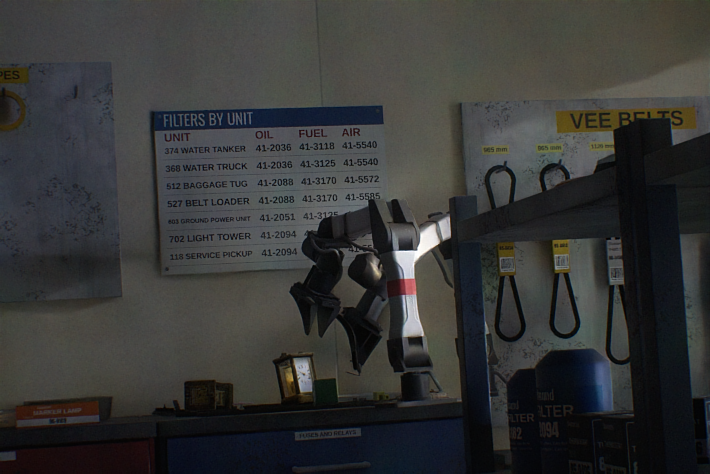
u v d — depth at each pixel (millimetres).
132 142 4117
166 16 4165
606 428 1972
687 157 1598
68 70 4086
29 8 4096
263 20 4215
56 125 4067
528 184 4296
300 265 4168
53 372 4023
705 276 4374
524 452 2337
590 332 4293
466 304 2442
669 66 4434
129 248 4090
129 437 3525
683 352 1699
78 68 4092
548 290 4280
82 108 4085
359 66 4256
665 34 4441
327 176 4204
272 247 4158
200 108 4160
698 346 4351
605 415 2026
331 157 4211
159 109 4138
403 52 4284
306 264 4171
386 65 4272
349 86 4246
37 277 4023
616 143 1783
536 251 4284
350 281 4198
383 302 3715
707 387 4345
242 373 4118
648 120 1715
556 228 2266
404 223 3641
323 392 3661
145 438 3666
